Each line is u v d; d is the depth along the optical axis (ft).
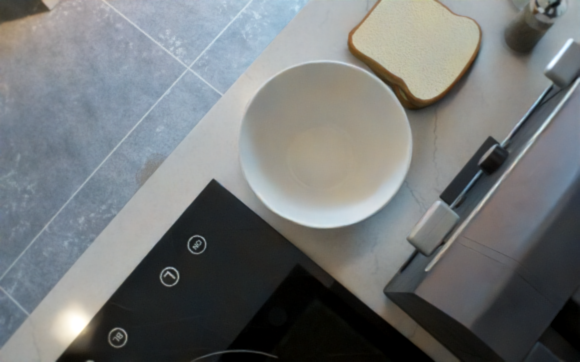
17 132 4.920
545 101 1.621
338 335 1.644
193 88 4.998
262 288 1.671
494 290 1.083
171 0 5.172
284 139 1.734
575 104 1.271
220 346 1.638
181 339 1.642
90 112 4.955
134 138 4.907
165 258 1.689
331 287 1.672
